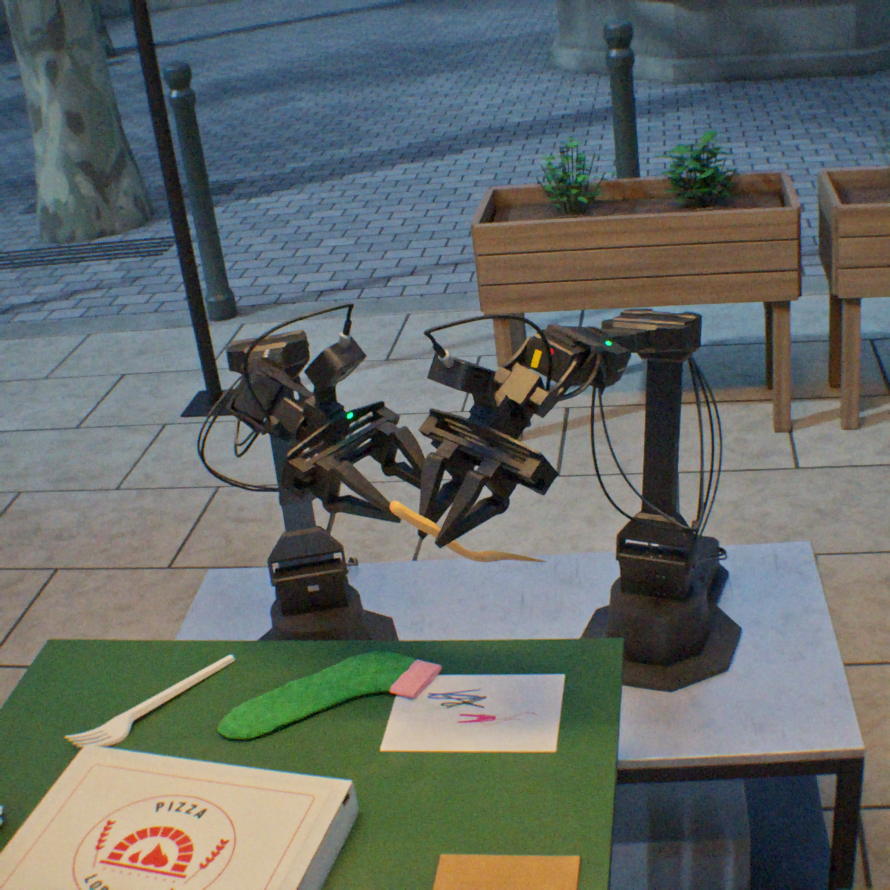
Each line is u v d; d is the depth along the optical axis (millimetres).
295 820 1133
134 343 4477
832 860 1538
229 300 4565
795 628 1661
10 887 1080
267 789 1175
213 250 4478
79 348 4501
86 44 5623
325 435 1242
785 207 3047
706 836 1632
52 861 1108
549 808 1171
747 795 1831
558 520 3052
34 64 5573
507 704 1319
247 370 1216
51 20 5498
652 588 1615
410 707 1332
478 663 1390
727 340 3923
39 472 3605
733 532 2916
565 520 3048
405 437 1271
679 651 1605
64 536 3241
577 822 1150
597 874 1088
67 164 5726
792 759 1451
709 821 1656
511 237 3160
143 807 1166
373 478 3351
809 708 1511
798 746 1453
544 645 1407
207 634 1800
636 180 3394
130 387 4110
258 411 1297
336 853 1140
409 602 1822
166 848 1113
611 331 1393
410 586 1860
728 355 3819
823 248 3291
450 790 1209
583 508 3090
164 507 3327
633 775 1482
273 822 1133
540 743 1257
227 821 1140
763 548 1846
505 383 1190
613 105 4069
